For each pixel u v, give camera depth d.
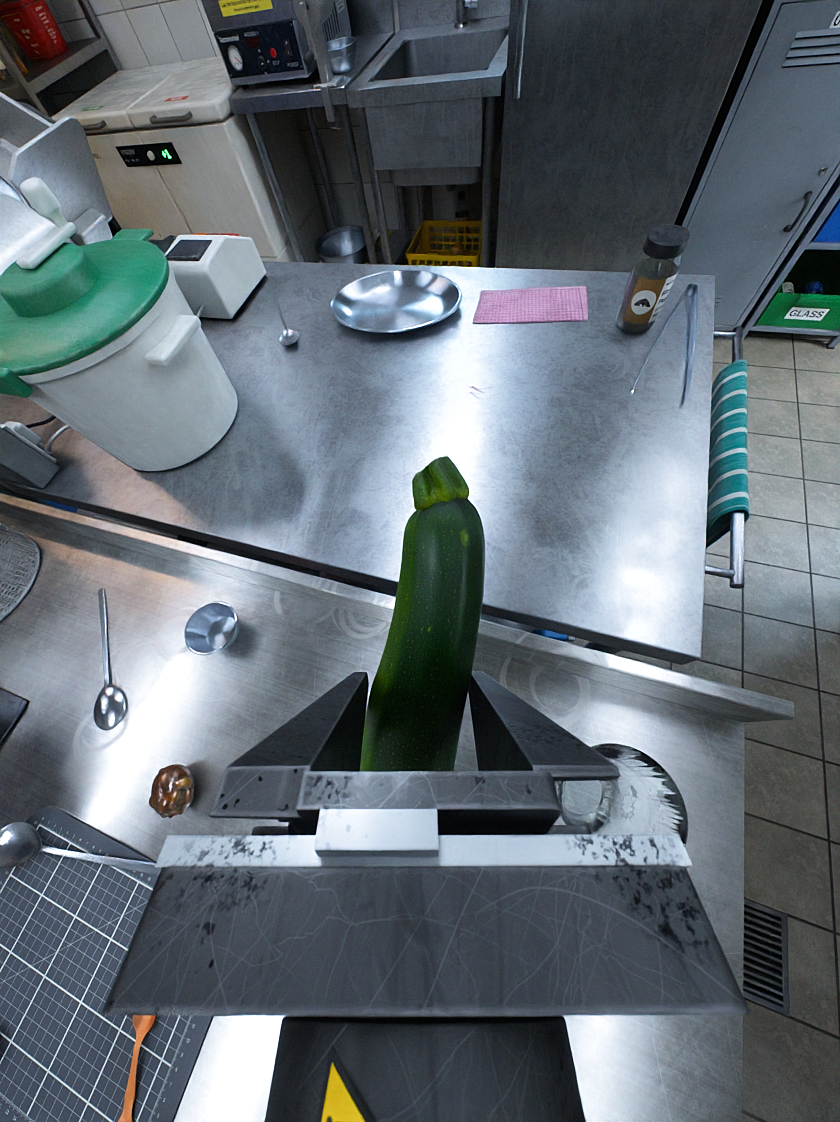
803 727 1.065
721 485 0.509
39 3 1.567
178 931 0.061
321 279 0.799
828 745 1.040
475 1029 0.056
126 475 0.634
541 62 1.052
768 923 0.921
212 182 1.622
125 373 0.474
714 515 0.505
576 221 1.336
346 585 0.420
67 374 0.443
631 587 0.440
